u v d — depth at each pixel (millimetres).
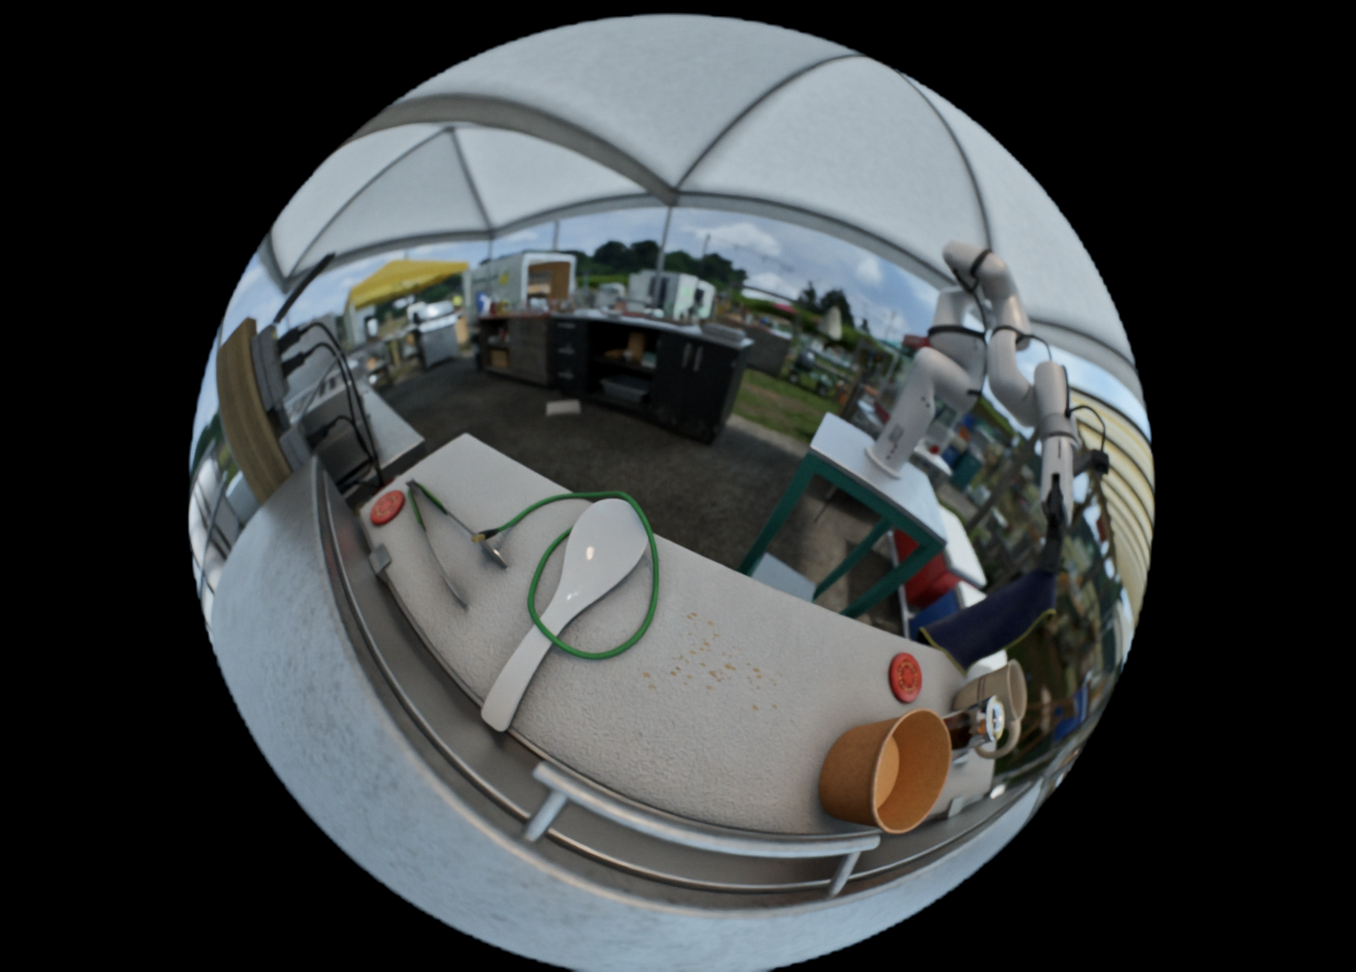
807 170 654
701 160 866
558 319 1932
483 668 156
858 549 794
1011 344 117
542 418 2152
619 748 137
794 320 15188
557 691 162
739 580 273
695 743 148
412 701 69
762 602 255
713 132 538
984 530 2381
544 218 1755
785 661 208
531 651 164
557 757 121
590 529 268
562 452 1830
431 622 165
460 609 186
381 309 44642
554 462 1734
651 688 179
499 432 1908
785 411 3323
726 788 118
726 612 243
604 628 212
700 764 134
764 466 2137
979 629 165
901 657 200
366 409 481
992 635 146
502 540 254
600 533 271
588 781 120
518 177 965
